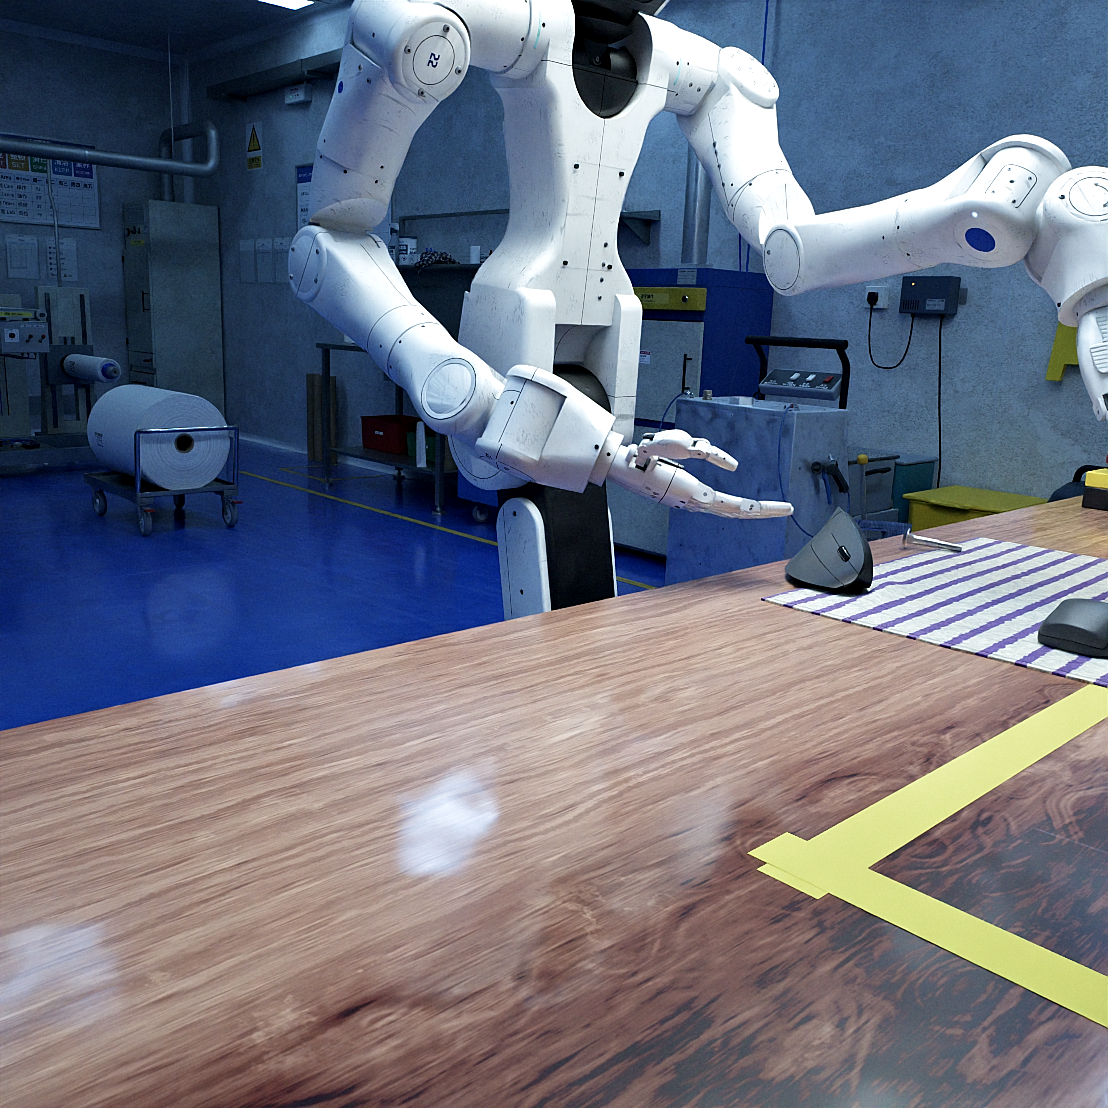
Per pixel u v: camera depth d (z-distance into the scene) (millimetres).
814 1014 380
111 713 630
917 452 4141
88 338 6977
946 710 690
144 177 8216
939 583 1029
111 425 4864
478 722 639
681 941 421
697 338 4234
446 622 3603
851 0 4109
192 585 3947
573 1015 374
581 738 621
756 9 4427
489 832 504
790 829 518
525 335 1200
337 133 1108
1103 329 892
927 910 450
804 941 424
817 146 4296
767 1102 336
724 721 656
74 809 510
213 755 577
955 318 3960
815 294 4389
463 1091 335
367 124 1094
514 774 568
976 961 415
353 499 5864
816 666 769
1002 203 926
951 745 632
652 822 520
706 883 465
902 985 398
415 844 489
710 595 958
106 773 550
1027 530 1340
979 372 3918
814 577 982
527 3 1088
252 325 8012
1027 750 628
